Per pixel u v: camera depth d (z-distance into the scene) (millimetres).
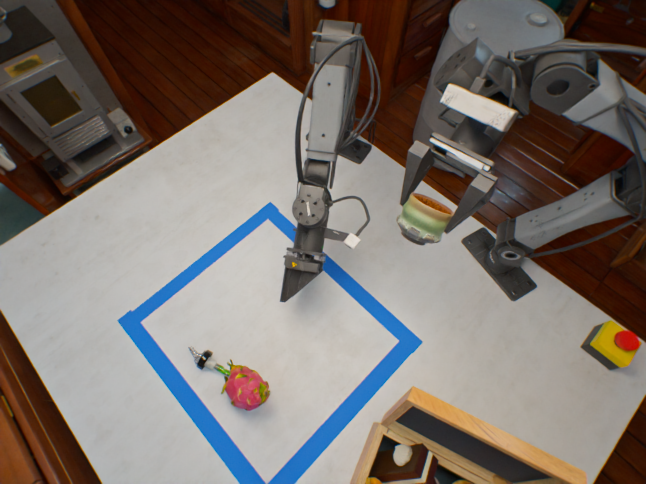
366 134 2207
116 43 2641
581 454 693
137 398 751
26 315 835
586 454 693
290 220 938
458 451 608
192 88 2415
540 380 754
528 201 1972
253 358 784
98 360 787
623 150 1743
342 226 928
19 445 828
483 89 477
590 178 1951
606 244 1851
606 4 2303
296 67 2397
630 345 706
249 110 1118
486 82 478
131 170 1020
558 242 1857
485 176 488
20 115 1312
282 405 741
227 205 962
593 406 730
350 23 654
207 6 2777
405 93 2369
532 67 482
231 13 2580
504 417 724
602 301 1714
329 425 723
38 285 868
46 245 917
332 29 651
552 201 1969
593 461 688
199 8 2818
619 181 587
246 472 689
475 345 788
